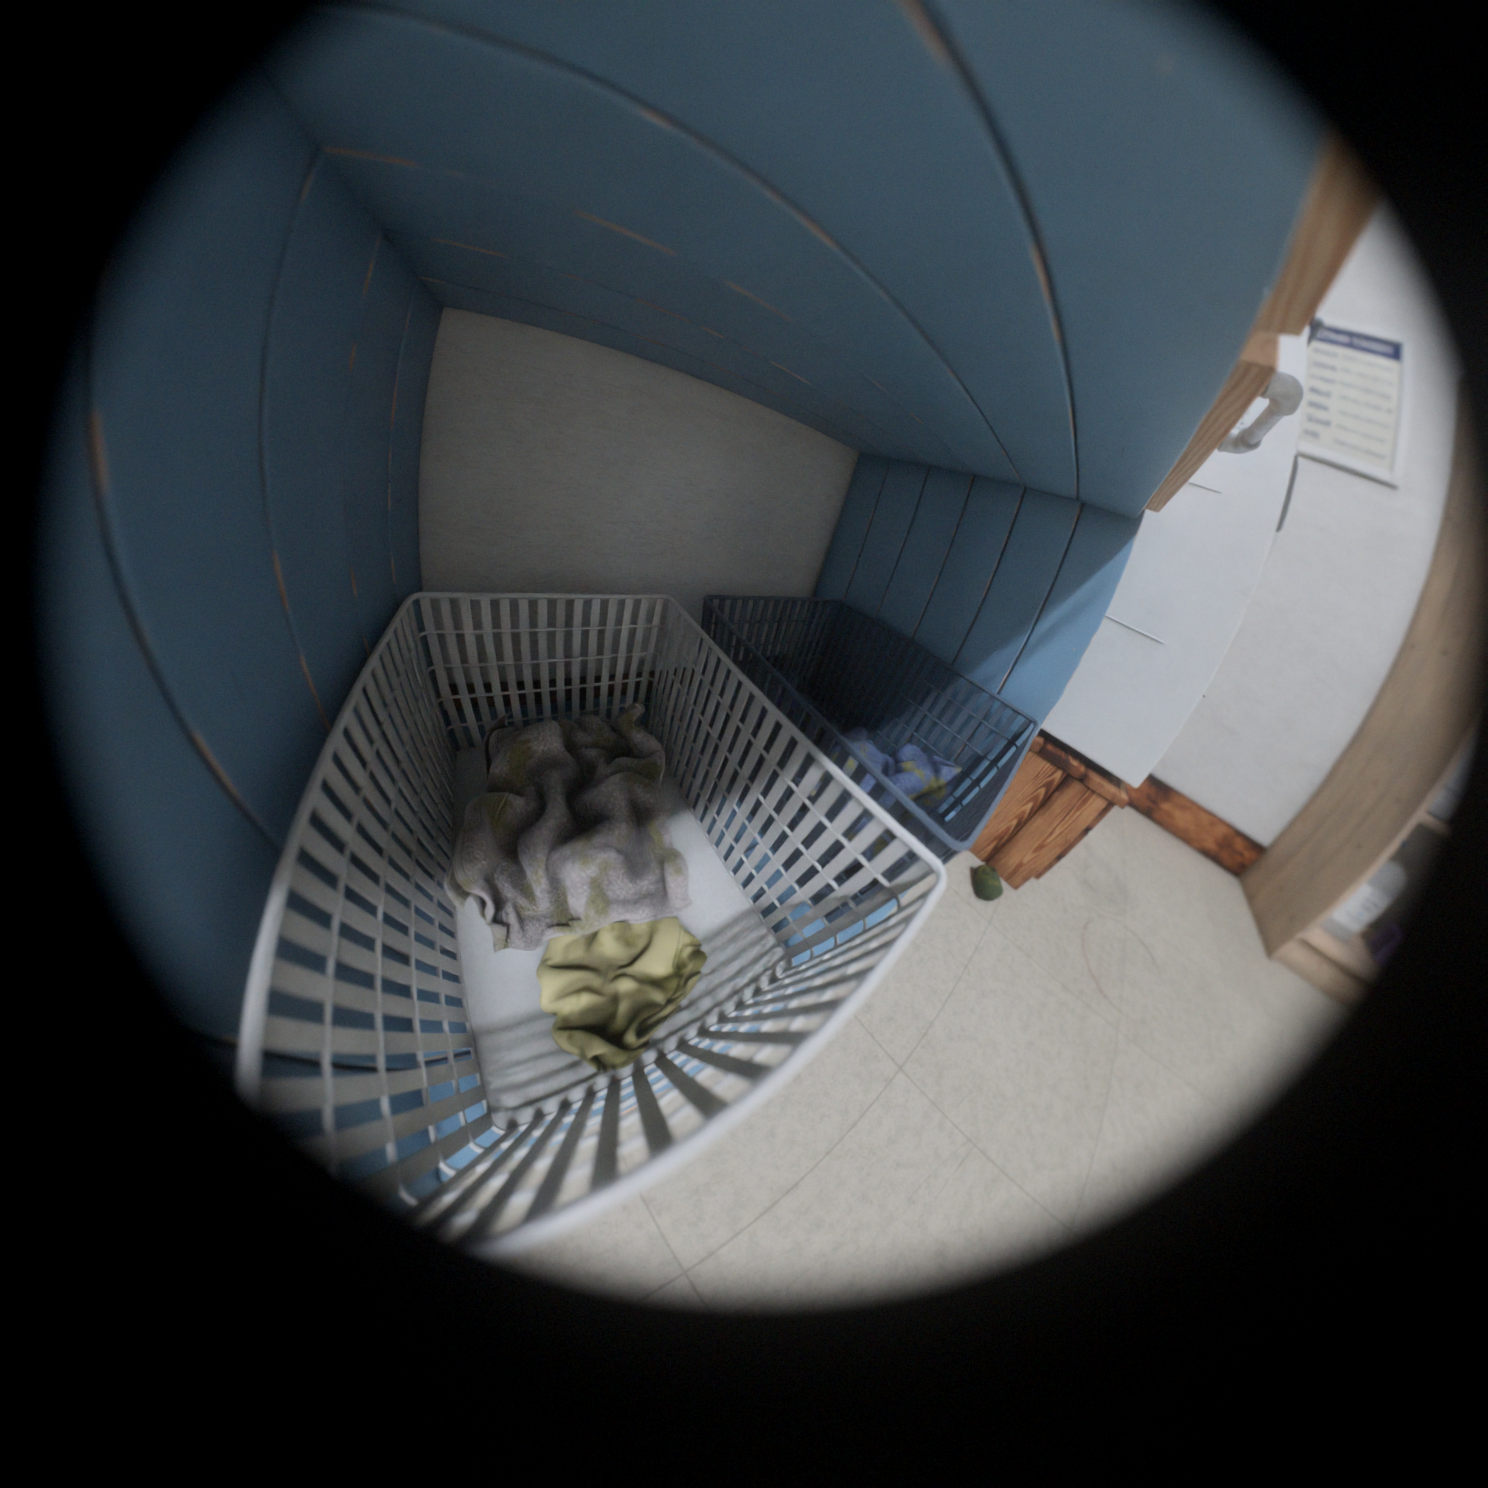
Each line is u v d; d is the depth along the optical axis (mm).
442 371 270
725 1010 178
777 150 73
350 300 95
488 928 177
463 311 253
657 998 156
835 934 209
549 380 354
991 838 466
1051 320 112
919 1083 137
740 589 699
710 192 100
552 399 367
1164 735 283
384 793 177
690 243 142
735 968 220
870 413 403
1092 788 347
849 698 686
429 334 222
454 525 349
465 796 292
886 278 137
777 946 250
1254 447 127
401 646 232
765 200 101
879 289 150
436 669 306
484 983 131
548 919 176
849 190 86
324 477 122
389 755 168
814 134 63
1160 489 227
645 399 441
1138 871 394
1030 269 89
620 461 459
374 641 204
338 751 109
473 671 339
